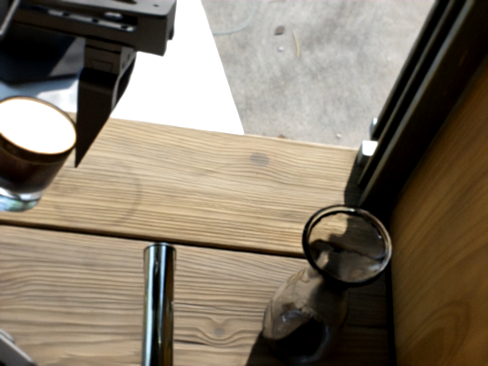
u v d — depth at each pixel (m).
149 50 0.350
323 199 0.697
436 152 0.575
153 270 0.479
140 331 0.599
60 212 0.647
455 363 0.483
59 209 0.649
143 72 0.927
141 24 0.343
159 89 0.916
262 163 0.709
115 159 0.686
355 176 0.717
